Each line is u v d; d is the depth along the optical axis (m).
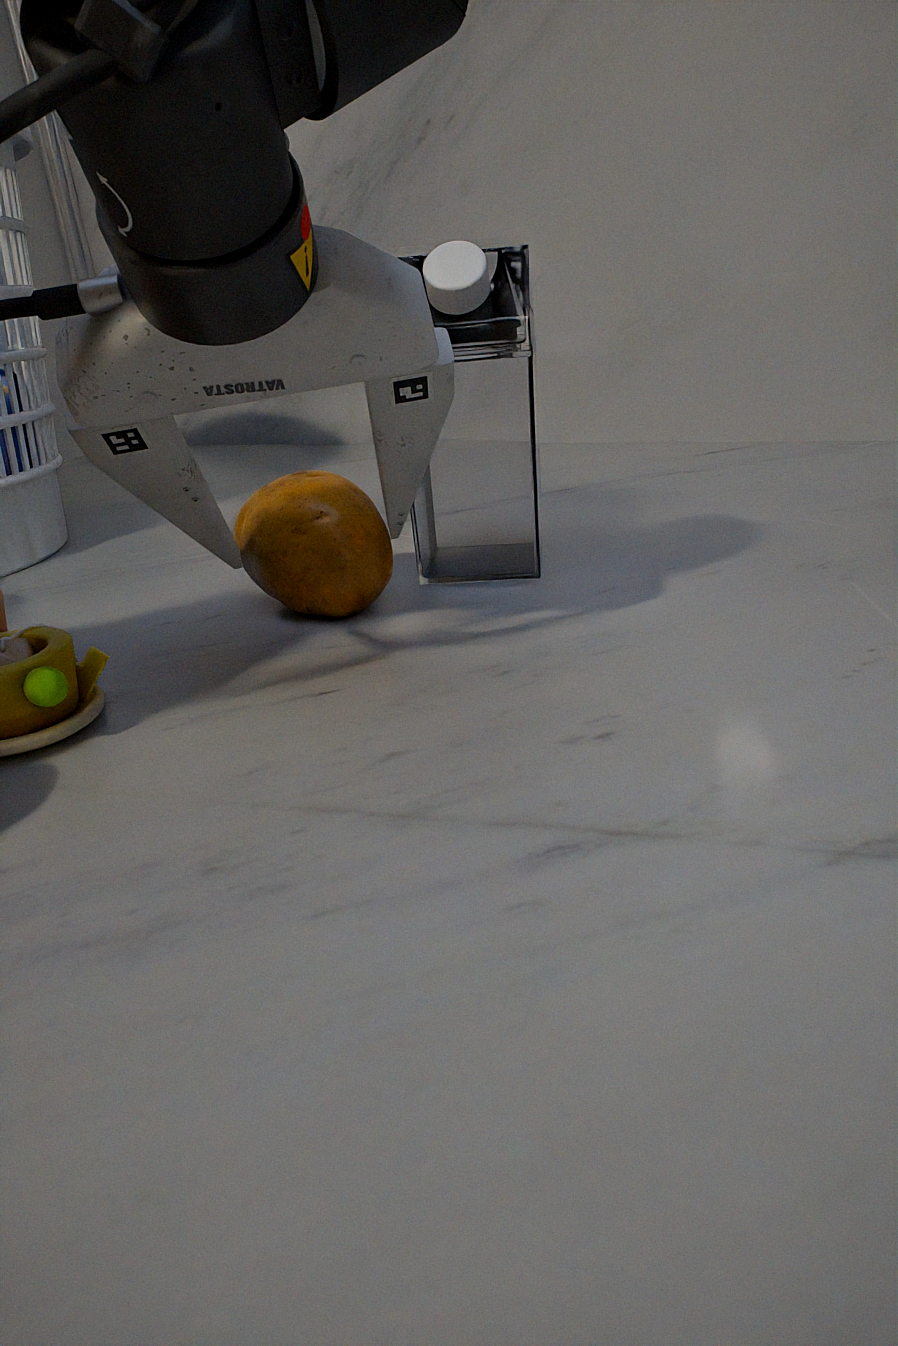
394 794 0.291
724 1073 0.181
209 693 0.381
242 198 0.234
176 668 0.411
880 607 0.404
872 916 0.219
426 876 0.249
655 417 0.820
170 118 0.206
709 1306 0.141
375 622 0.444
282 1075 0.190
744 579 0.455
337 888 0.248
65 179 0.993
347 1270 0.151
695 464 0.723
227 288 0.253
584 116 0.744
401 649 0.408
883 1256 0.145
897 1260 0.145
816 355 0.740
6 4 0.921
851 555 0.476
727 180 0.717
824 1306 0.139
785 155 0.693
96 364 0.289
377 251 0.303
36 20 0.203
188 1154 0.174
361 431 0.965
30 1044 0.204
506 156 0.784
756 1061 0.183
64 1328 0.146
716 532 0.538
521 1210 0.158
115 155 0.215
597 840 0.258
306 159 0.867
